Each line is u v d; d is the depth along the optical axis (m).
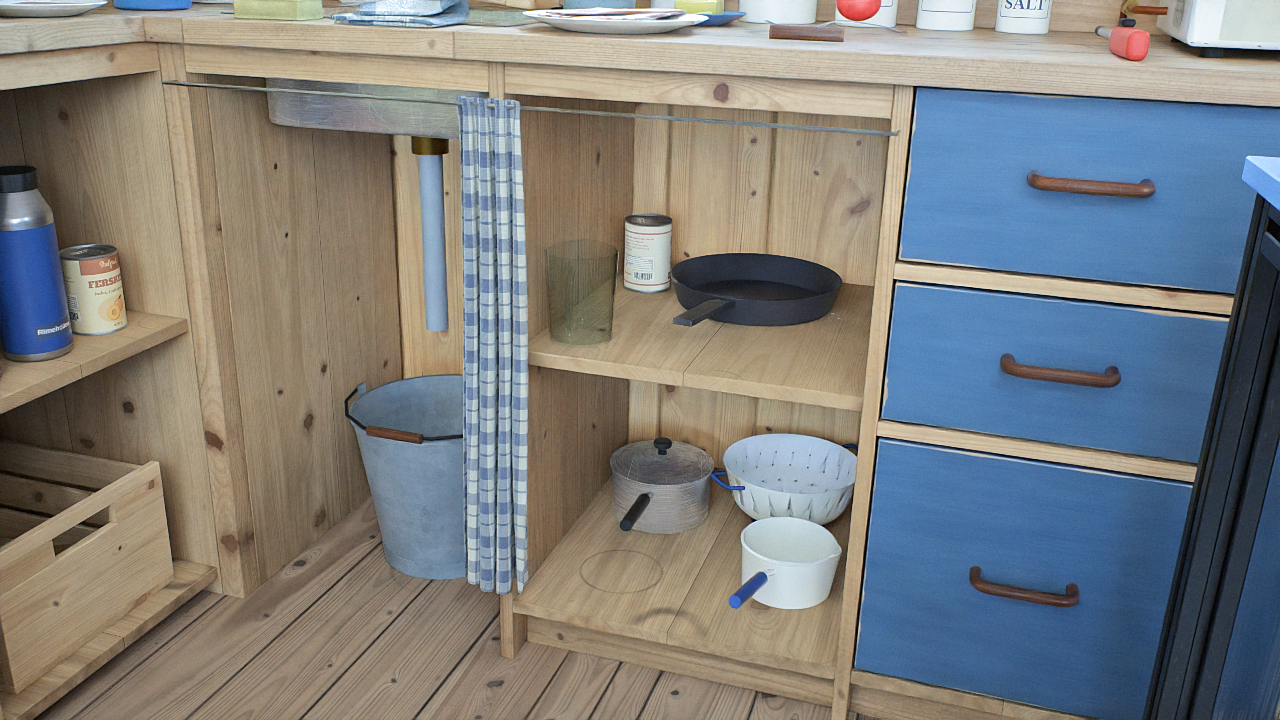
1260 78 1.054
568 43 1.255
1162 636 0.942
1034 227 1.192
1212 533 0.868
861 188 1.763
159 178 1.533
